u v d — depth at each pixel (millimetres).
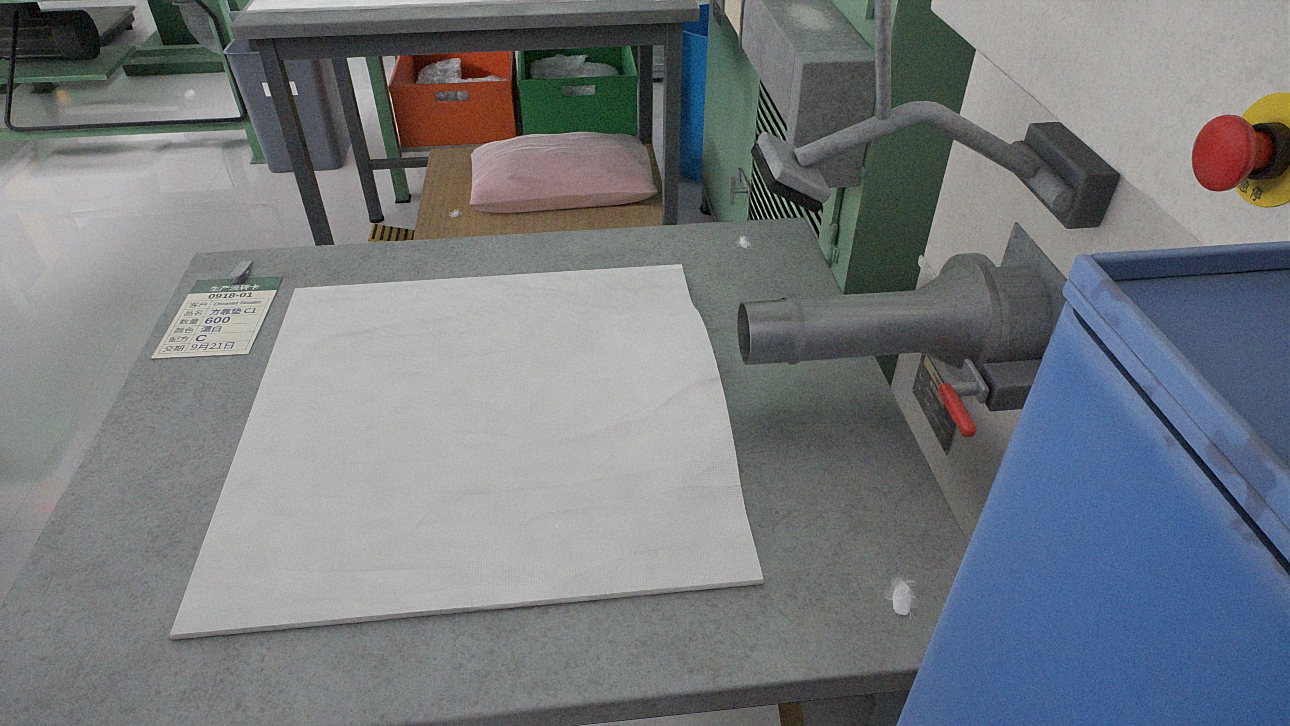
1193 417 138
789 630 633
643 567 669
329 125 2805
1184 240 600
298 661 615
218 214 2680
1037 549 189
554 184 2192
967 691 230
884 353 791
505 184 2174
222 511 714
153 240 2562
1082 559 172
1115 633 163
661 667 610
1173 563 146
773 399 830
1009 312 747
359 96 3397
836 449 777
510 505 718
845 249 1330
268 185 2827
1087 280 164
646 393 804
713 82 2330
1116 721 165
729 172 2199
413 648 622
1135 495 154
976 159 891
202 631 626
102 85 3490
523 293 957
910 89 1142
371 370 854
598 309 933
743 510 713
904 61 1116
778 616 642
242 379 855
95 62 3134
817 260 1020
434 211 2257
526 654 618
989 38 730
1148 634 154
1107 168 668
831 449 777
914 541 696
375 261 1021
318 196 1973
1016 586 200
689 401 777
